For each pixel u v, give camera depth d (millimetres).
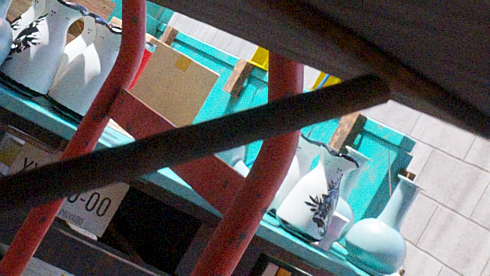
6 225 2297
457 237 3969
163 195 2494
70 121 2073
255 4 213
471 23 132
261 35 351
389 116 4748
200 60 4069
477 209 3954
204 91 3380
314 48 290
